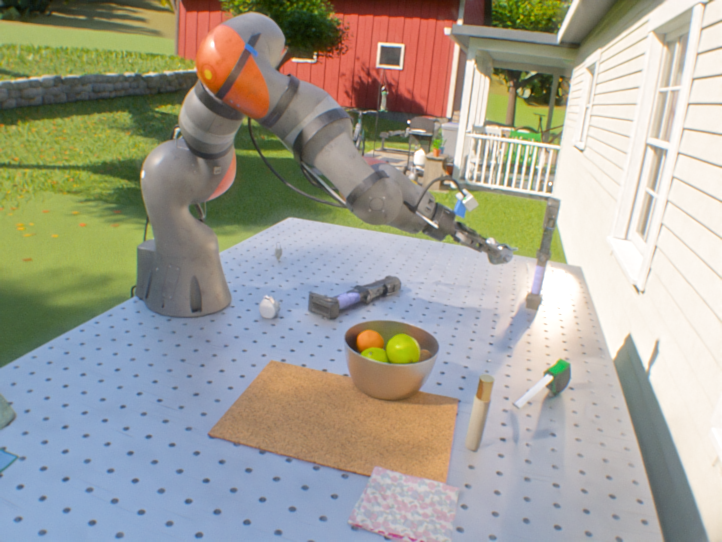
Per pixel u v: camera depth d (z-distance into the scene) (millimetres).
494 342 1359
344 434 937
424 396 1080
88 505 705
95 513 693
